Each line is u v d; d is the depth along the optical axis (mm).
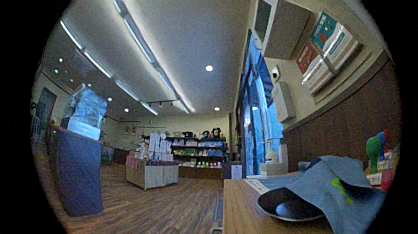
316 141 353
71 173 307
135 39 1279
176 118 5078
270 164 492
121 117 5346
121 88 2709
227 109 4407
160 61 2002
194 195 1960
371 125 85
